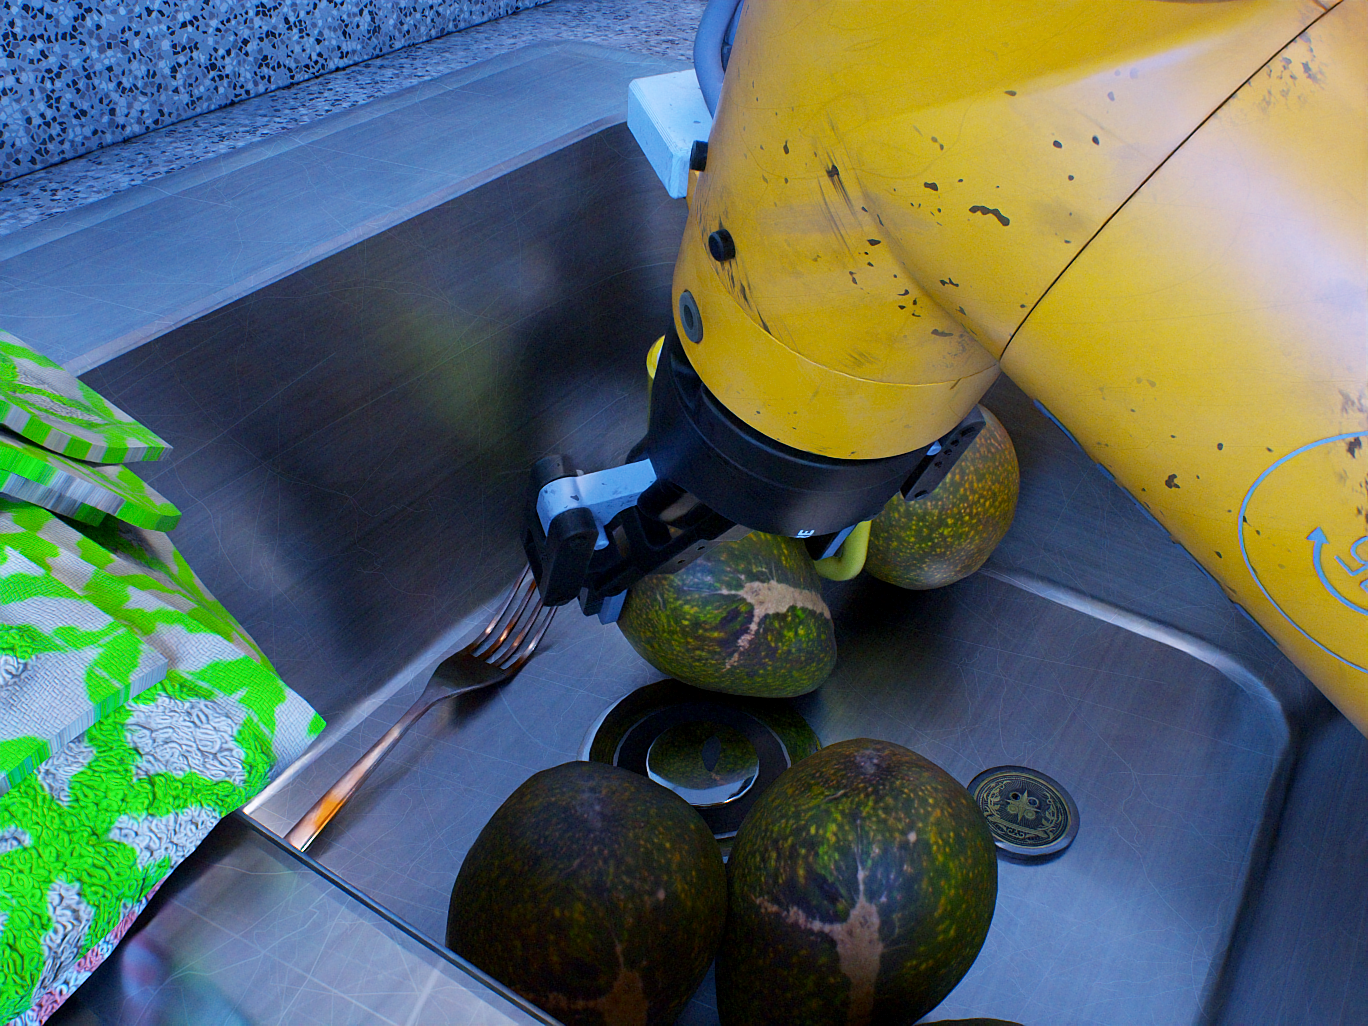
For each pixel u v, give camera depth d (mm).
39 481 211
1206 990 355
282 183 410
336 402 392
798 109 186
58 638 174
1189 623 480
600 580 373
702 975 305
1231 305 152
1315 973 261
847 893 299
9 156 413
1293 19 151
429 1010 164
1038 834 400
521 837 298
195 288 344
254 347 356
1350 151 146
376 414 409
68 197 405
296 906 178
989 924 314
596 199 481
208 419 349
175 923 174
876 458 265
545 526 332
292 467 383
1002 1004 352
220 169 418
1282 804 409
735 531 342
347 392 395
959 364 229
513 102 486
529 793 310
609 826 298
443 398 436
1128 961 364
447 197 409
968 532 444
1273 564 164
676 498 326
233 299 345
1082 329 167
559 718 443
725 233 224
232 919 175
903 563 456
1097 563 491
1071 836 399
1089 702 455
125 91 442
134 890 164
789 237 208
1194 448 163
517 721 441
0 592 177
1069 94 157
